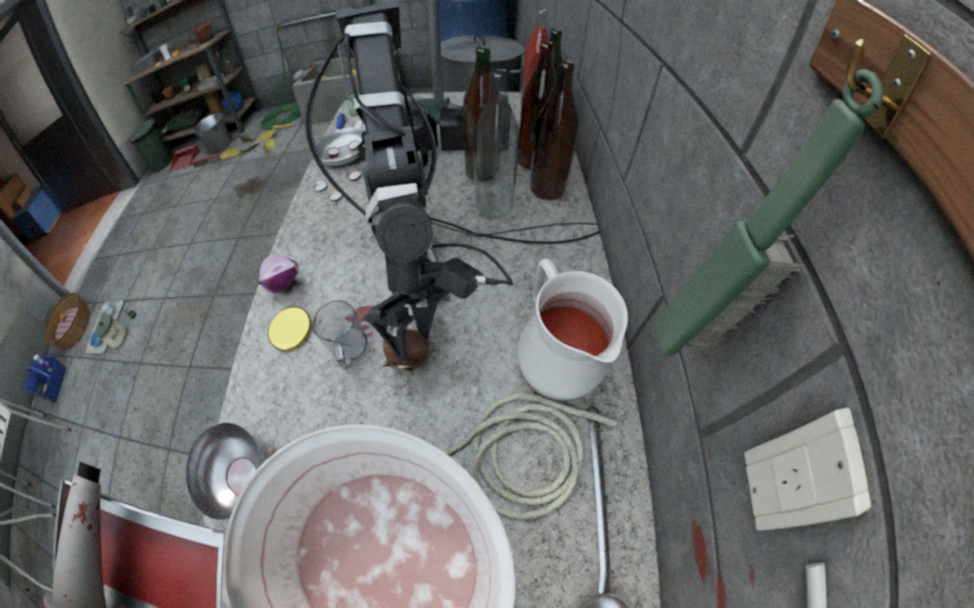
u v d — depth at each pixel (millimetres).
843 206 171
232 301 1576
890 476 125
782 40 186
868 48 105
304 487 415
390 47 387
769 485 227
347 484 470
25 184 1754
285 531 396
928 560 76
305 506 428
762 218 201
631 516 457
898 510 111
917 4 56
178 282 1637
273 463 370
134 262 1727
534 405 532
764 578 219
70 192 1972
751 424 279
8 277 994
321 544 424
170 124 2239
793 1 157
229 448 473
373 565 415
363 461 439
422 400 543
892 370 135
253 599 300
